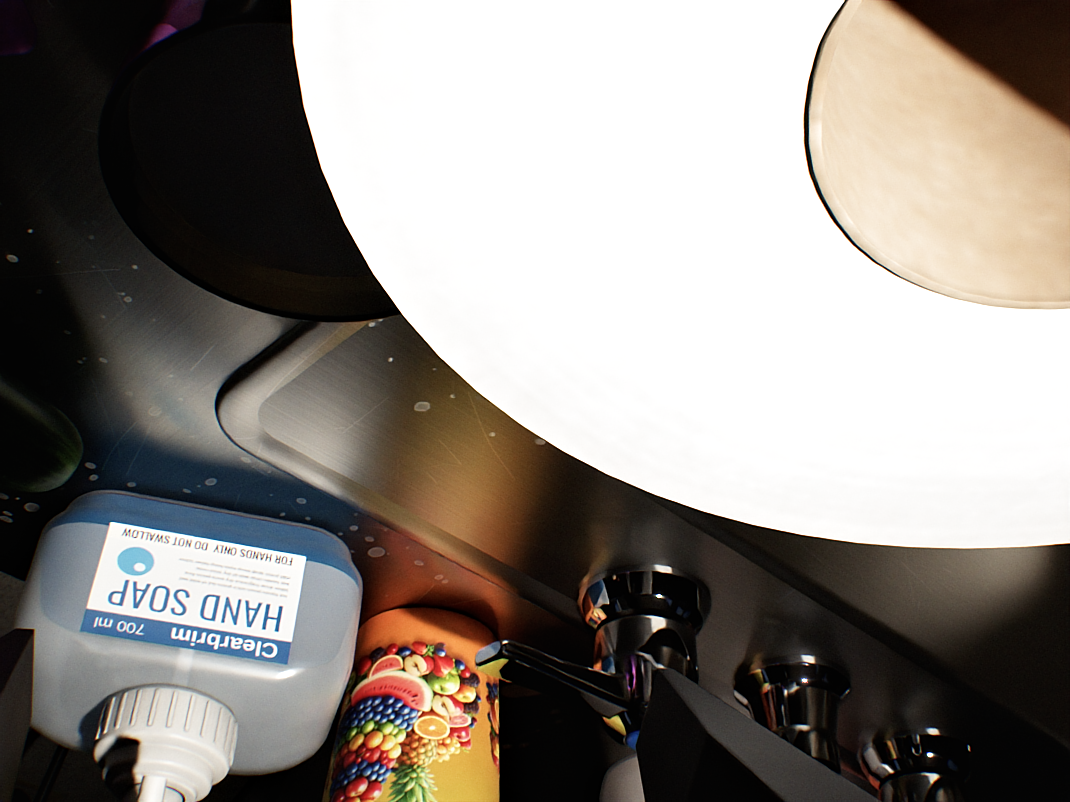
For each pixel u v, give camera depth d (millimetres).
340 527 563
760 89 105
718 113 107
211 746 502
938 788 670
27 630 121
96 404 506
